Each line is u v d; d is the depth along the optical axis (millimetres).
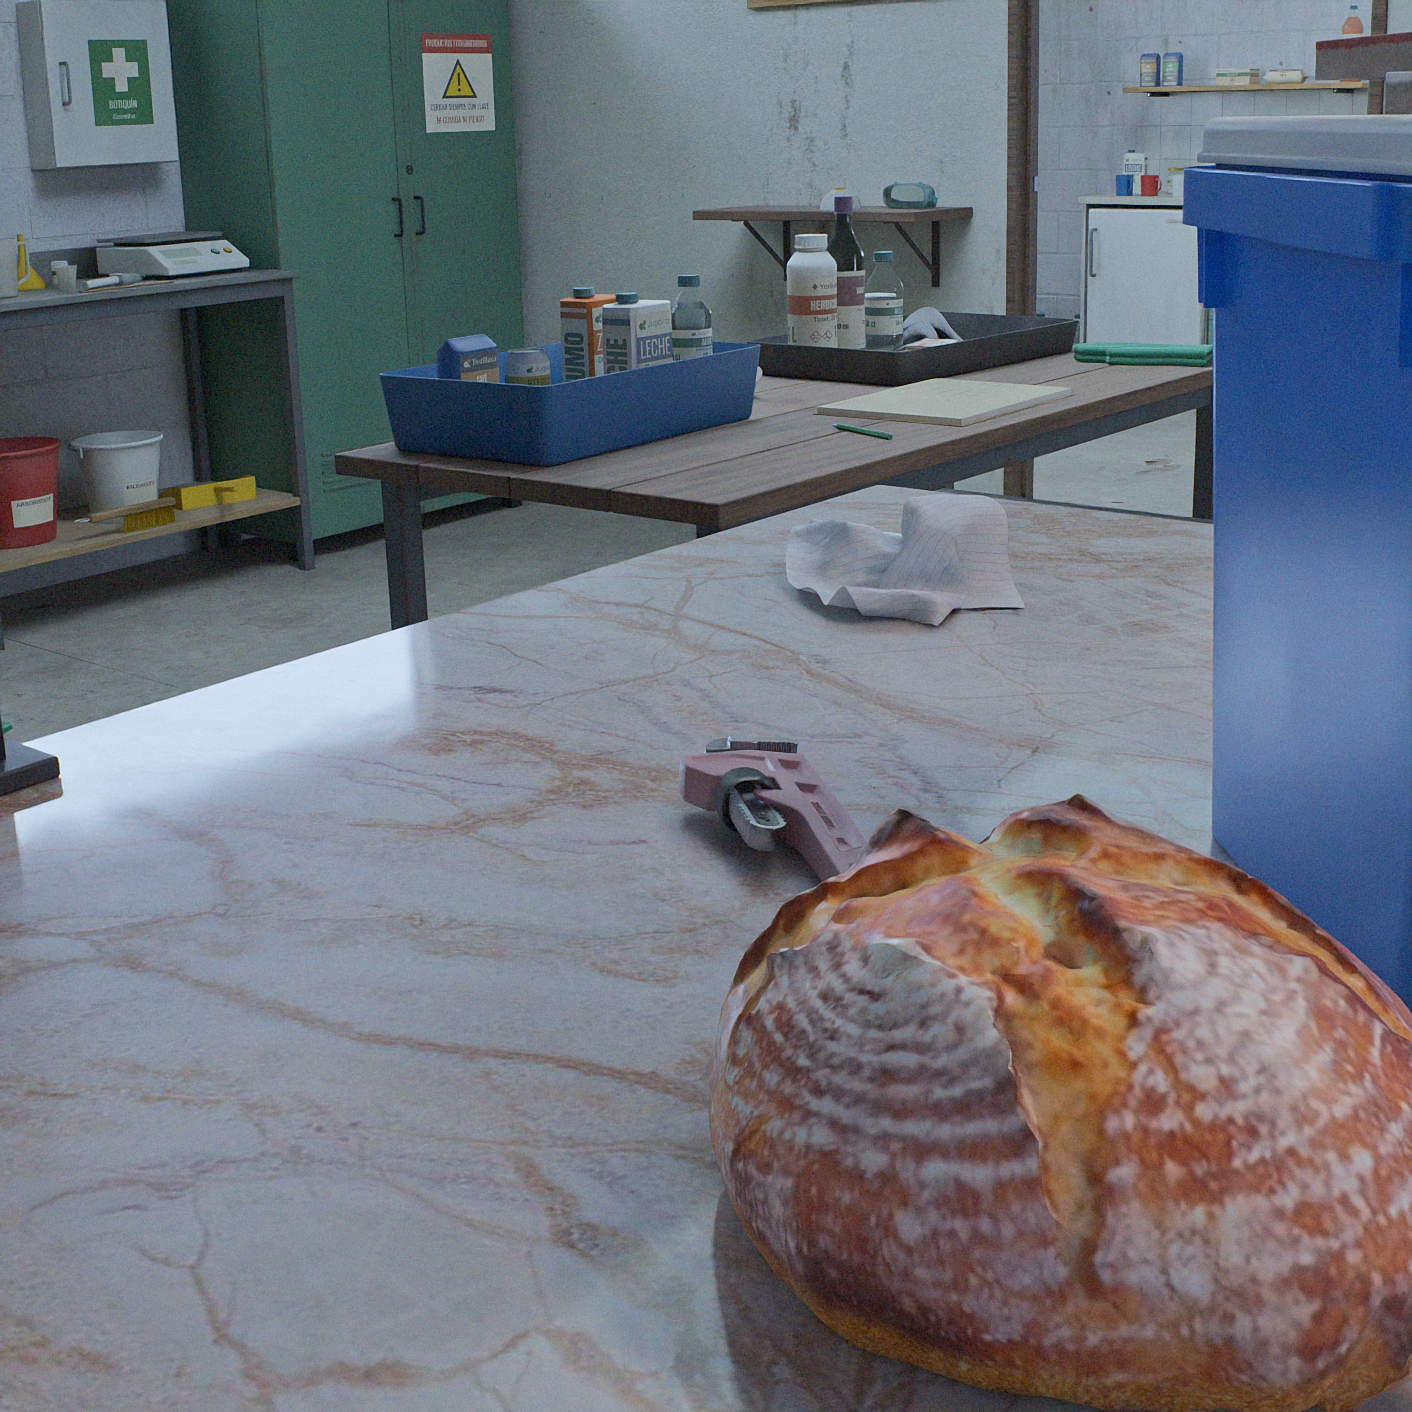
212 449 5681
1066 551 1404
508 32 5807
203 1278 535
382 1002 708
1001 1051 469
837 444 2519
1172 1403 449
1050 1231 450
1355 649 653
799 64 5273
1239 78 7803
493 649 1189
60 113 4992
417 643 1209
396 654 1185
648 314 2631
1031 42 4835
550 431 2402
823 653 1155
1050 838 550
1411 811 613
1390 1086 475
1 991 724
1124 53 8307
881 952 512
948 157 5031
